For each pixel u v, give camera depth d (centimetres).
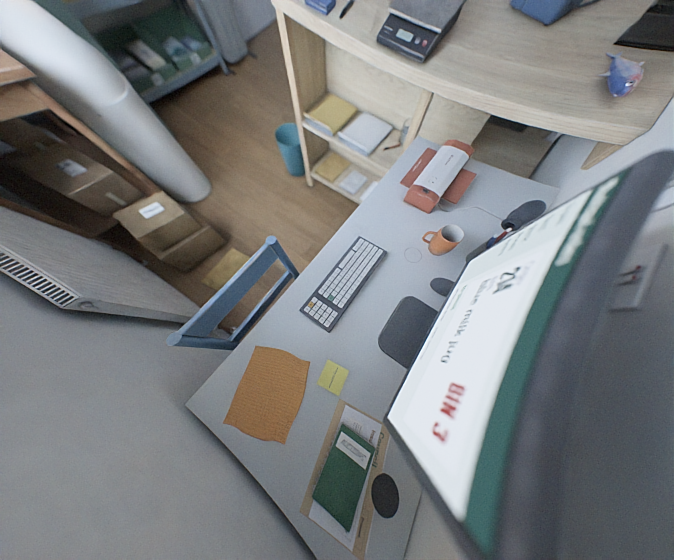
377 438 51.8
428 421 29.1
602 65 76.4
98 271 83.9
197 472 44.7
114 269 95.6
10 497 31.8
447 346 36.5
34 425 38.4
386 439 51.8
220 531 39.8
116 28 188.6
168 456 44.0
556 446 17.6
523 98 73.4
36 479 33.7
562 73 76.3
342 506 46.8
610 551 26.7
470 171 80.1
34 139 128.5
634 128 67.4
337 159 167.4
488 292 35.9
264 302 71.3
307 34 111.8
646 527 25.9
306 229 161.2
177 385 62.1
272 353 57.9
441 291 63.9
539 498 16.5
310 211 167.7
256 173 180.7
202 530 38.4
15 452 35.1
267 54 235.9
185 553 35.3
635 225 24.9
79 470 36.1
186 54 197.2
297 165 169.2
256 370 56.5
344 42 87.5
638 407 30.0
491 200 79.7
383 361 58.1
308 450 50.9
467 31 85.6
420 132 122.9
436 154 79.9
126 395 50.3
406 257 70.4
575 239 27.3
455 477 21.2
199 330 52.8
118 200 128.0
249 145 192.0
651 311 35.1
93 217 129.2
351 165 167.7
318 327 61.2
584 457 30.9
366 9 90.4
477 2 90.5
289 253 153.1
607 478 28.8
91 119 117.3
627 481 27.7
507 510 16.8
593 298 21.9
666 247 39.7
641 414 29.5
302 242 156.8
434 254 70.1
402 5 81.7
